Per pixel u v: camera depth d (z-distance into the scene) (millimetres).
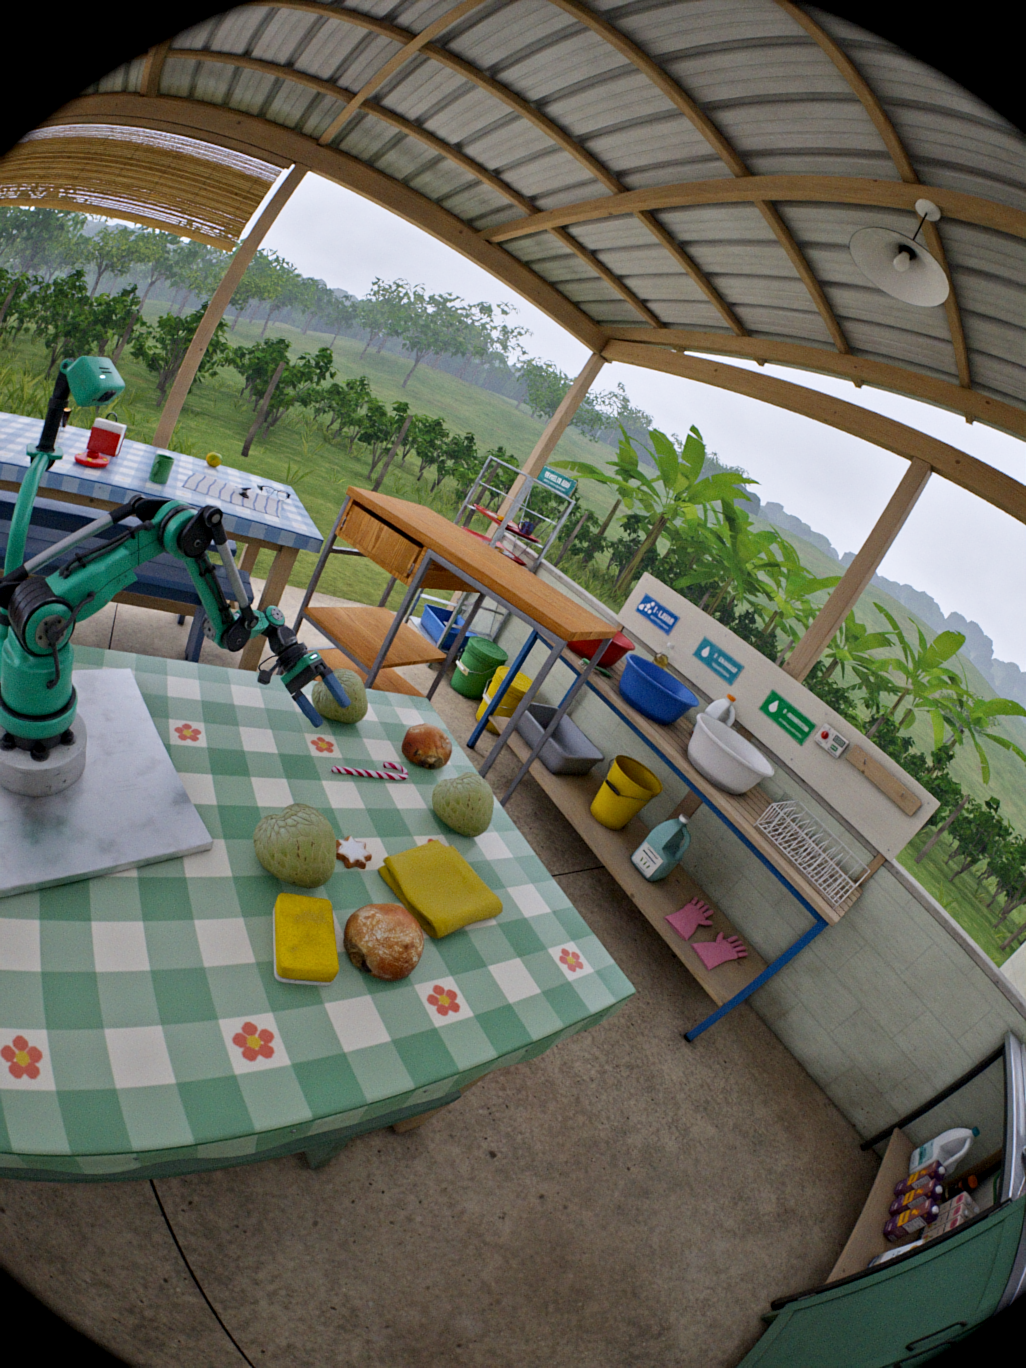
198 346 1901
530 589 1751
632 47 640
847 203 1027
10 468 1028
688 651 2453
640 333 2878
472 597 3738
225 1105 344
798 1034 1833
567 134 1265
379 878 704
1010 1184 487
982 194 549
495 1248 793
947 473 1618
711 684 2350
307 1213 700
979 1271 286
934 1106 1274
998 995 1277
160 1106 305
